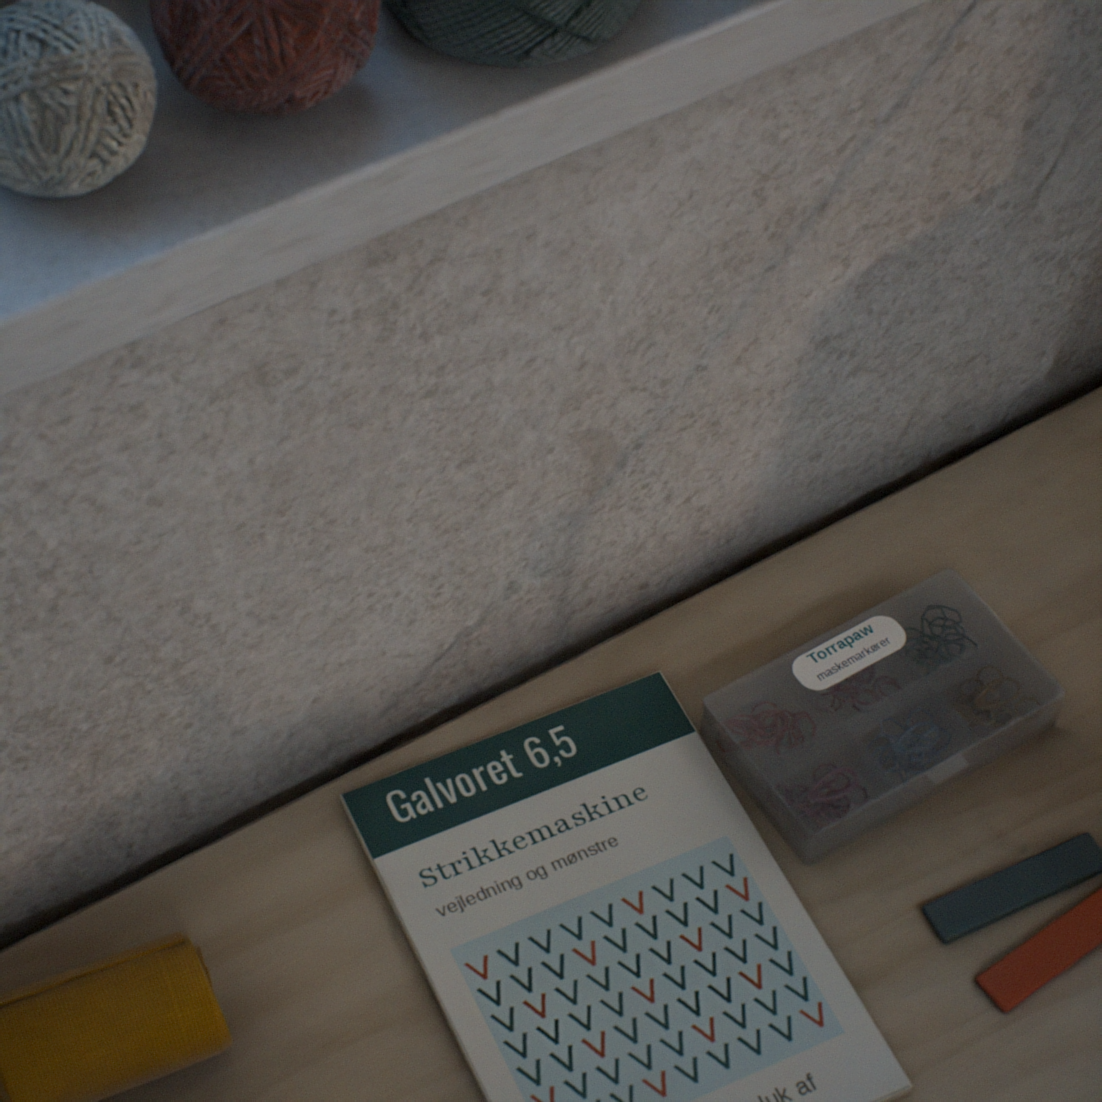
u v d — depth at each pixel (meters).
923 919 0.913
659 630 0.999
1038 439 1.068
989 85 0.886
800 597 1.011
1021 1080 0.871
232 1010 0.887
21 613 0.786
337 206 0.686
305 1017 0.885
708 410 0.938
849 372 0.979
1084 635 0.999
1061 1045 0.880
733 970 0.893
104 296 0.658
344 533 0.858
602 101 0.719
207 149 0.688
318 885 0.921
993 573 1.020
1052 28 0.883
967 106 0.888
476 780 0.945
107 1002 0.838
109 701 0.850
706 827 0.932
